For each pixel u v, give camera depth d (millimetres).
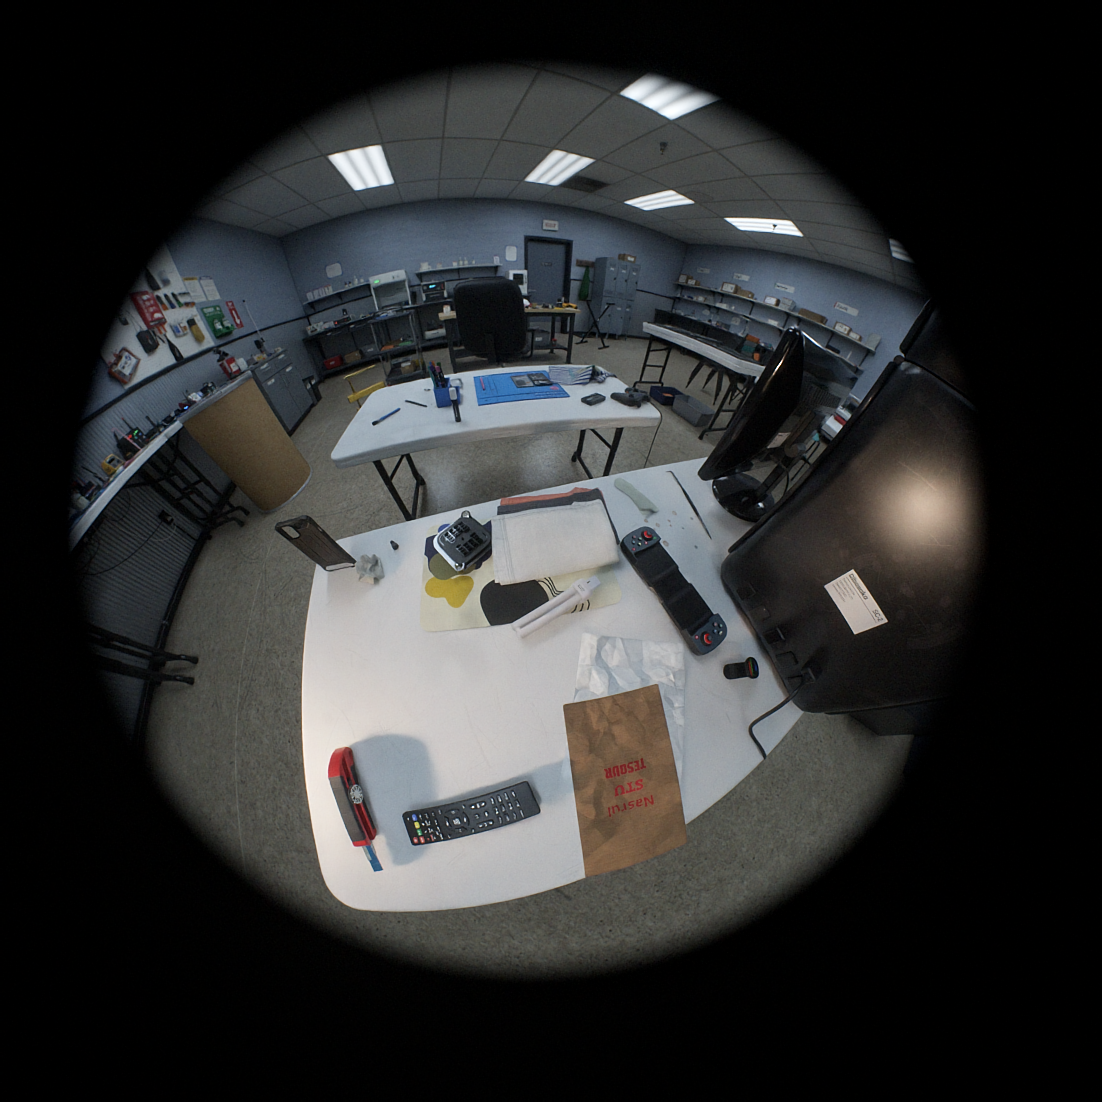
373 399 881
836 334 1682
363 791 173
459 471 1487
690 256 3340
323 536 305
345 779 163
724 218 1590
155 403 582
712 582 374
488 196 2125
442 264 2932
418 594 364
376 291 2882
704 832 362
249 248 1020
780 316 2418
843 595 152
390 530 443
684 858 314
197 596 794
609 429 1843
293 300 2186
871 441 107
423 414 749
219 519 1218
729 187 920
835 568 162
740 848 281
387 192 1462
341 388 2836
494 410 749
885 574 105
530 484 1412
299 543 298
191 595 786
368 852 113
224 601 819
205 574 900
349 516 1251
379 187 1294
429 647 312
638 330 4988
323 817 135
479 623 336
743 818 356
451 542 402
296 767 454
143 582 498
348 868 96
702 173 880
